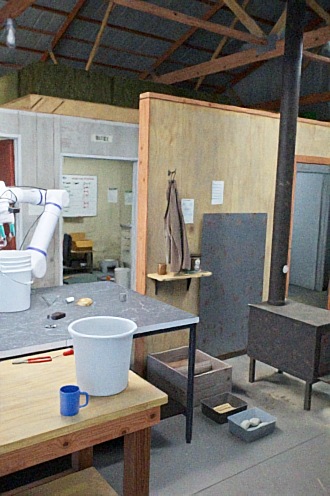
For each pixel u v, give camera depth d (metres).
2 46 9.130
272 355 3.988
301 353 3.733
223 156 4.384
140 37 9.568
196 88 9.405
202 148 4.222
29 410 1.838
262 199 4.775
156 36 9.566
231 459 3.043
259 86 11.393
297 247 8.458
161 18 9.053
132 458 2.017
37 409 1.848
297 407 3.793
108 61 10.273
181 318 3.045
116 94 5.369
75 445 1.783
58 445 1.739
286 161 3.958
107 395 1.974
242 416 3.480
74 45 9.478
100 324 2.165
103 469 2.893
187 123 4.085
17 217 4.857
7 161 4.882
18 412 1.819
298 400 3.919
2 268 2.989
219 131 4.312
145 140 3.879
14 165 5.283
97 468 2.902
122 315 3.070
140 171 3.971
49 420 1.766
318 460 3.062
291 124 3.913
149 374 4.124
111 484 2.752
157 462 2.984
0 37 8.870
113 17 8.789
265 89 11.266
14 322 2.846
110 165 9.278
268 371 4.516
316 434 3.386
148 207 3.965
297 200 8.403
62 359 2.373
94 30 9.118
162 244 4.105
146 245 3.989
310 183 8.125
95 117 5.177
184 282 4.314
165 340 4.276
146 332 2.875
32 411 1.831
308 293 7.930
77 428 1.763
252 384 4.207
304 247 8.314
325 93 6.990
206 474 2.876
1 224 3.041
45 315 3.014
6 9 3.879
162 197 4.036
